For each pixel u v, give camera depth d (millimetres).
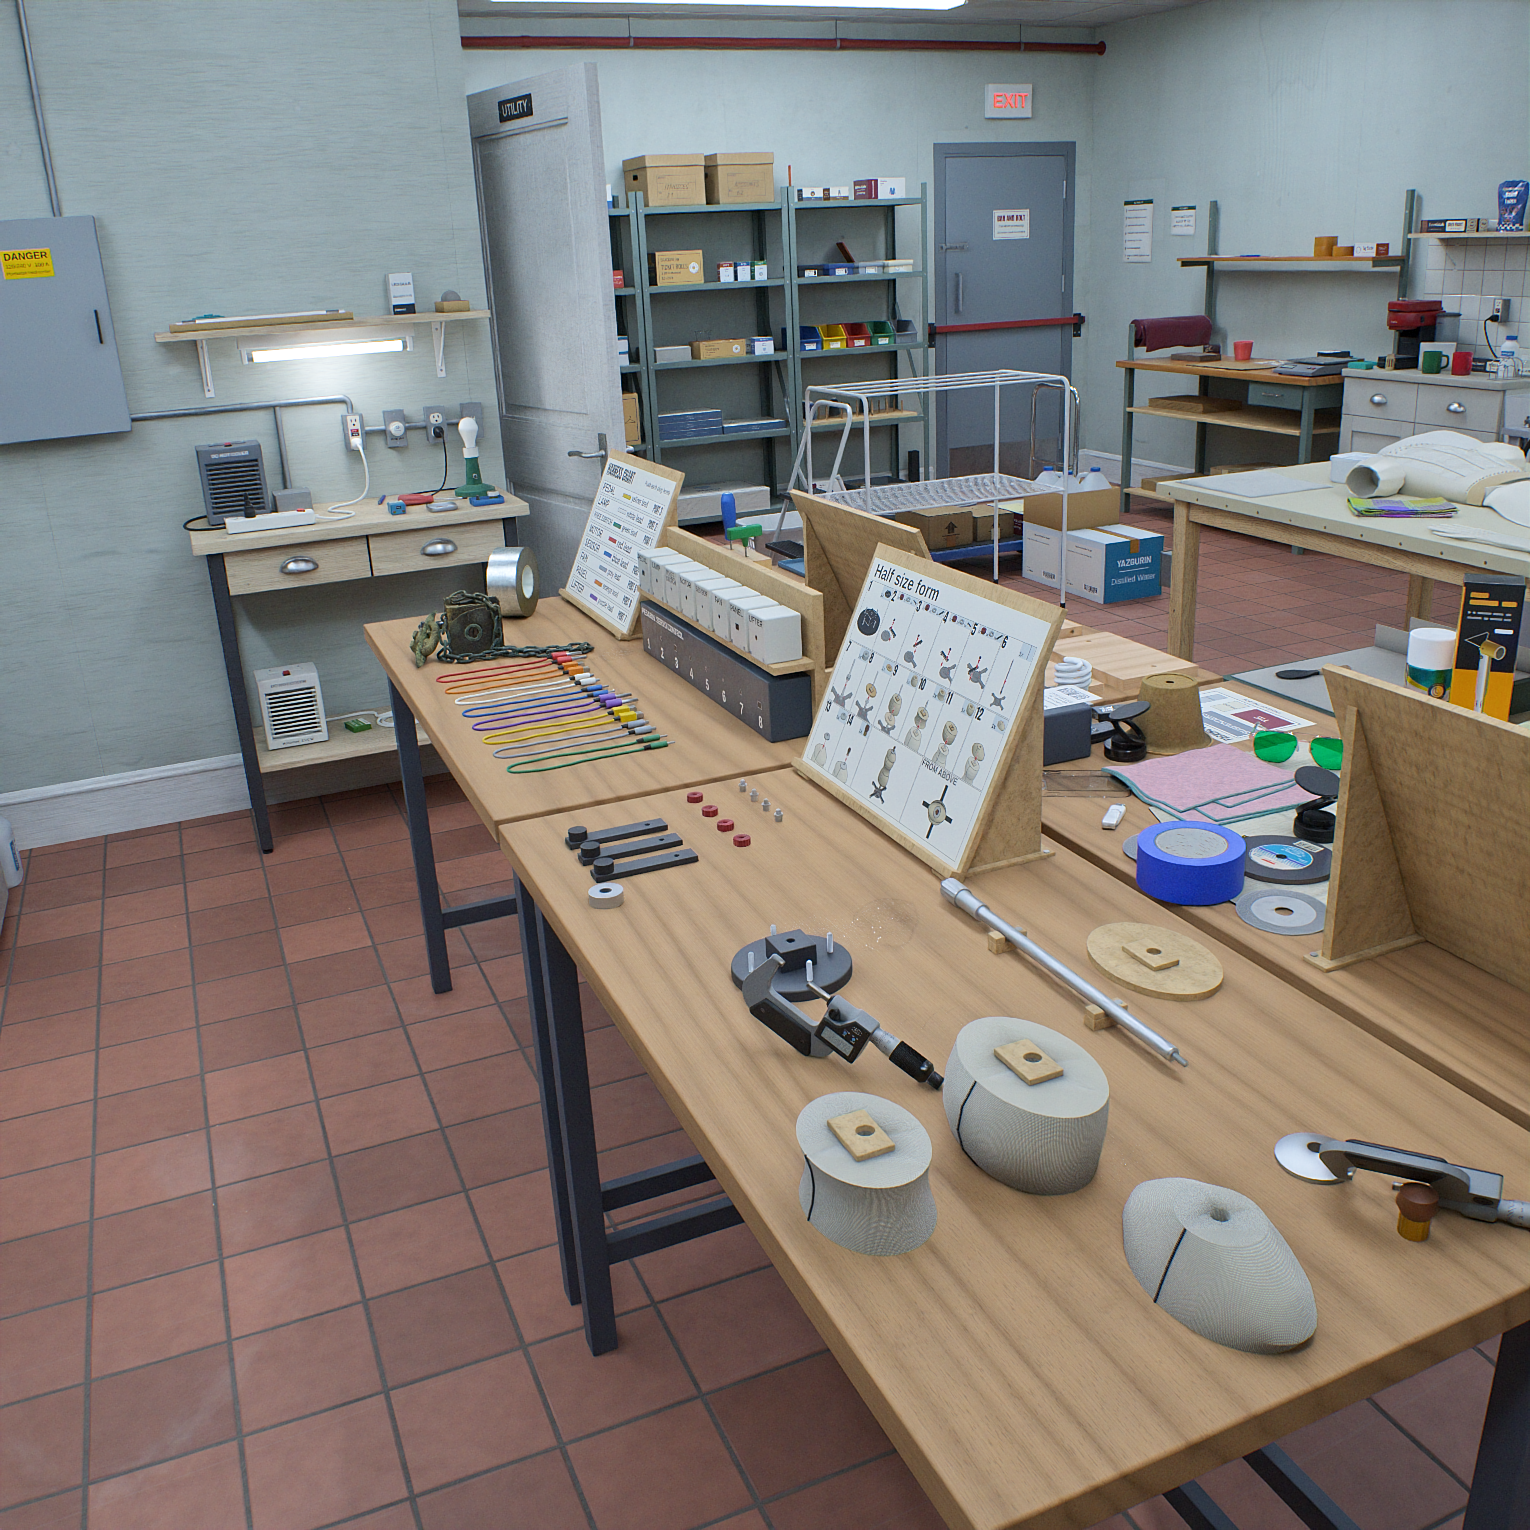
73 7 3484
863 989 1386
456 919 3107
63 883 3798
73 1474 1891
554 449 4313
